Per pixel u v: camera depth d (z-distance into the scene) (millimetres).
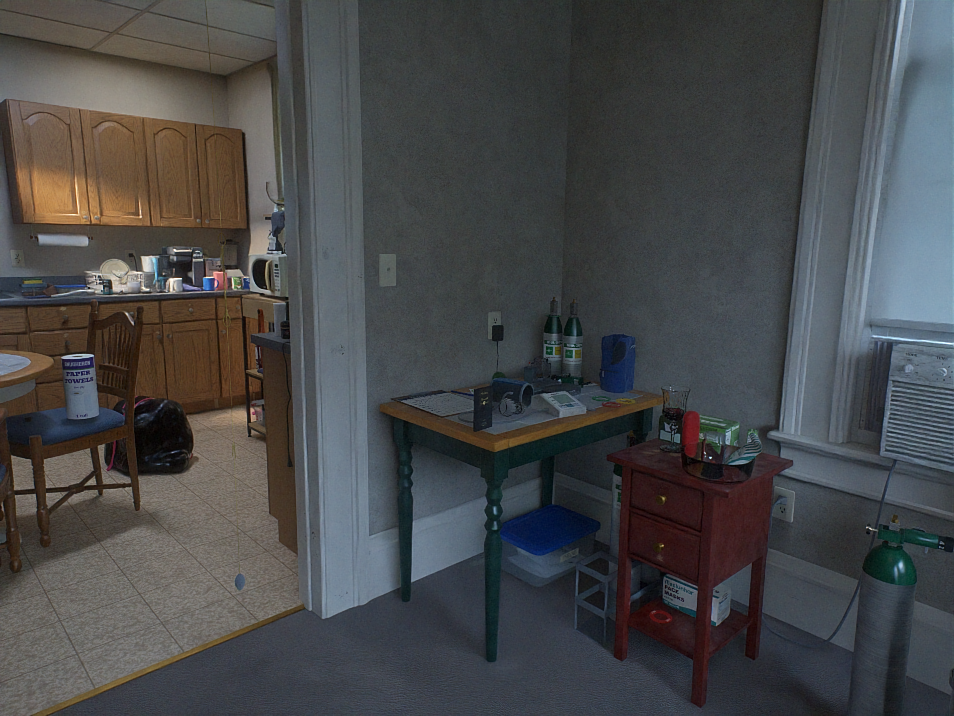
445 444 2190
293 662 2125
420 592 2536
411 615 2384
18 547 2670
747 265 2358
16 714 1915
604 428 2380
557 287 2982
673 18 2469
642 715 1912
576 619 2308
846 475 2179
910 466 2005
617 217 2739
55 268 4767
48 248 4724
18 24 4200
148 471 3738
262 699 1961
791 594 2357
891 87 2009
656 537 1987
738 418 2445
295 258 2194
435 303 2521
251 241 5368
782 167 2237
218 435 4468
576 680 2053
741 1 2282
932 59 1937
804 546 2323
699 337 2524
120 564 2744
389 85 2259
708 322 2491
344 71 2117
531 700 1963
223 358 5020
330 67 2090
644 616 2158
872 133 2024
